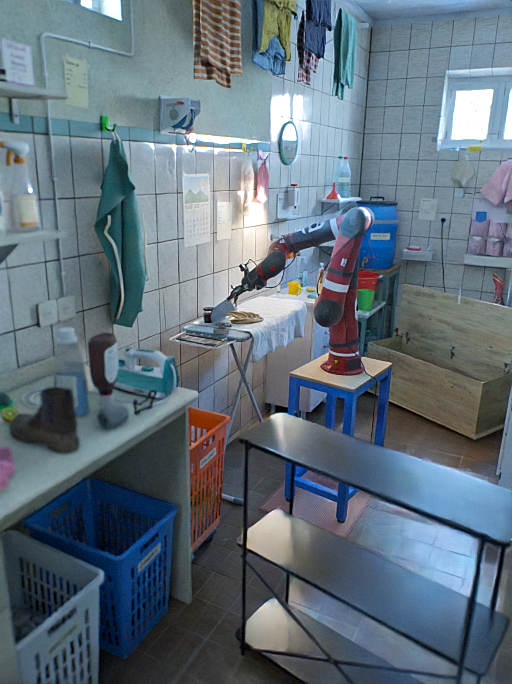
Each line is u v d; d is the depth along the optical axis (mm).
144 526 2122
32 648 1445
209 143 2665
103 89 2007
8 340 1810
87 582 1681
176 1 2287
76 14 1847
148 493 2064
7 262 1761
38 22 1723
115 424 1565
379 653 1923
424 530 2588
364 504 2772
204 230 2743
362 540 2508
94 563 1777
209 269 2846
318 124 3808
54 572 1750
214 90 2633
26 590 1847
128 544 2122
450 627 1482
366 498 2823
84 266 2061
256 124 3042
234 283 3105
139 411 1673
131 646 1889
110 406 1592
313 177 3878
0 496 1247
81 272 2053
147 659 1881
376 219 4437
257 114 3034
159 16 2210
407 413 3838
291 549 1772
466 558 2406
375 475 1495
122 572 1745
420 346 4152
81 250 2035
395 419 3739
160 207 2407
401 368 3864
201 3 2134
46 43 1761
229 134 2812
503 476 2739
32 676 1468
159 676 1819
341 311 2365
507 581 2275
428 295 3999
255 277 2473
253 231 3210
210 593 2178
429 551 2446
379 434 2827
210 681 1805
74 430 1432
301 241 2477
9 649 1304
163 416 1687
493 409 3495
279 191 3431
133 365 1831
